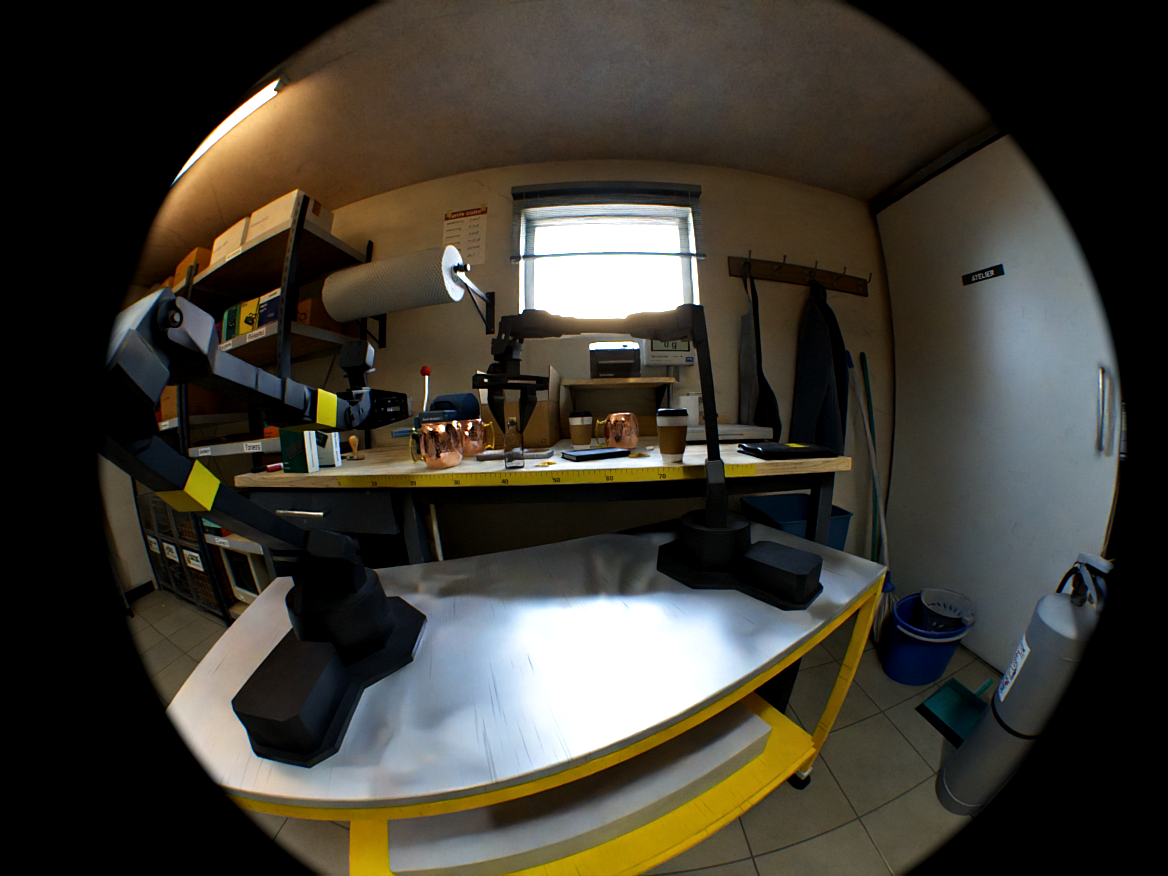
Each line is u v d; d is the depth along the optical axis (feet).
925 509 3.707
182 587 3.100
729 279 4.130
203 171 1.290
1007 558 2.225
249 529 0.570
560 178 3.826
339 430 1.120
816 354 3.871
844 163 3.157
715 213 3.976
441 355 4.139
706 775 1.428
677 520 2.578
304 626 0.785
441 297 2.970
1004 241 1.778
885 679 2.679
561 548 2.096
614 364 3.430
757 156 3.474
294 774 0.388
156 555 2.813
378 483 1.914
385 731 0.648
